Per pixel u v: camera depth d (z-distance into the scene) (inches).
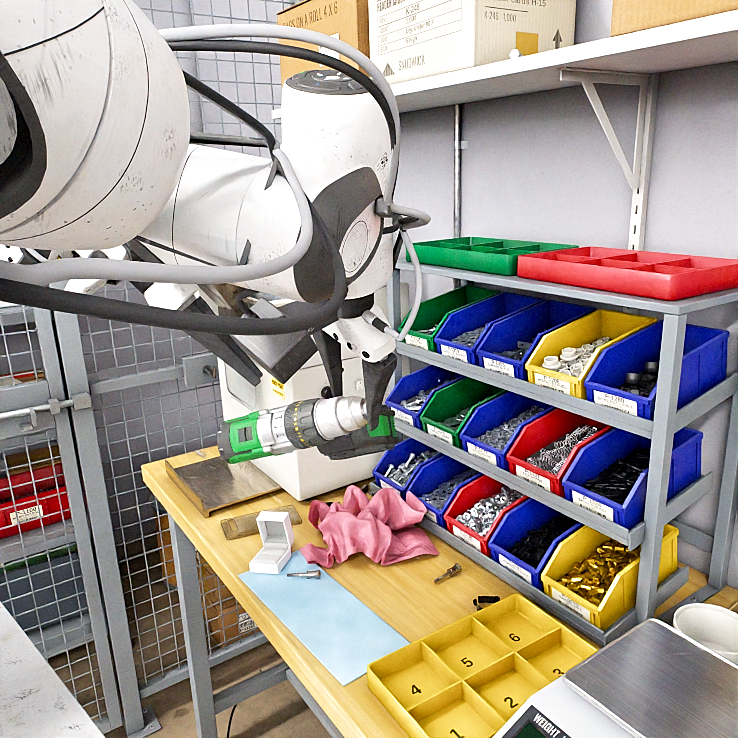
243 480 57.48
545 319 48.06
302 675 37.27
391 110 15.07
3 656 37.42
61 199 8.67
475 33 39.00
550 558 40.47
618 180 43.59
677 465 37.66
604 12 42.19
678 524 43.95
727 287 35.17
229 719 77.63
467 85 41.94
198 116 100.82
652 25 30.05
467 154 54.81
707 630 37.07
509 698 33.66
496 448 44.53
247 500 55.40
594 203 45.46
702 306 33.01
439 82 42.15
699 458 38.94
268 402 55.06
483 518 46.14
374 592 42.74
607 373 38.57
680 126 39.48
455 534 46.59
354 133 18.11
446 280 60.10
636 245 42.78
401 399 53.88
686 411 35.68
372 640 38.24
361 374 54.40
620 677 29.49
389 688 34.56
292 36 12.91
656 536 35.61
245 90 86.80
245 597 43.39
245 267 9.25
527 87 44.18
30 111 6.68
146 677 76.35
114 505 107.10
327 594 42.54
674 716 27.35
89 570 68.60
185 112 10.16
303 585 43.55
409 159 61.24
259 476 58.14
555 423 44.17
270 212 16.88
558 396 39.54
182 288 29.37
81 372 63.70
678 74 39.01
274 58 78.77
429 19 42.09
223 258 17.85
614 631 36.61
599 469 40.34
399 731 32.13
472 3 38.67
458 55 40.43
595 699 28.33
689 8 28.60
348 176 17.81
